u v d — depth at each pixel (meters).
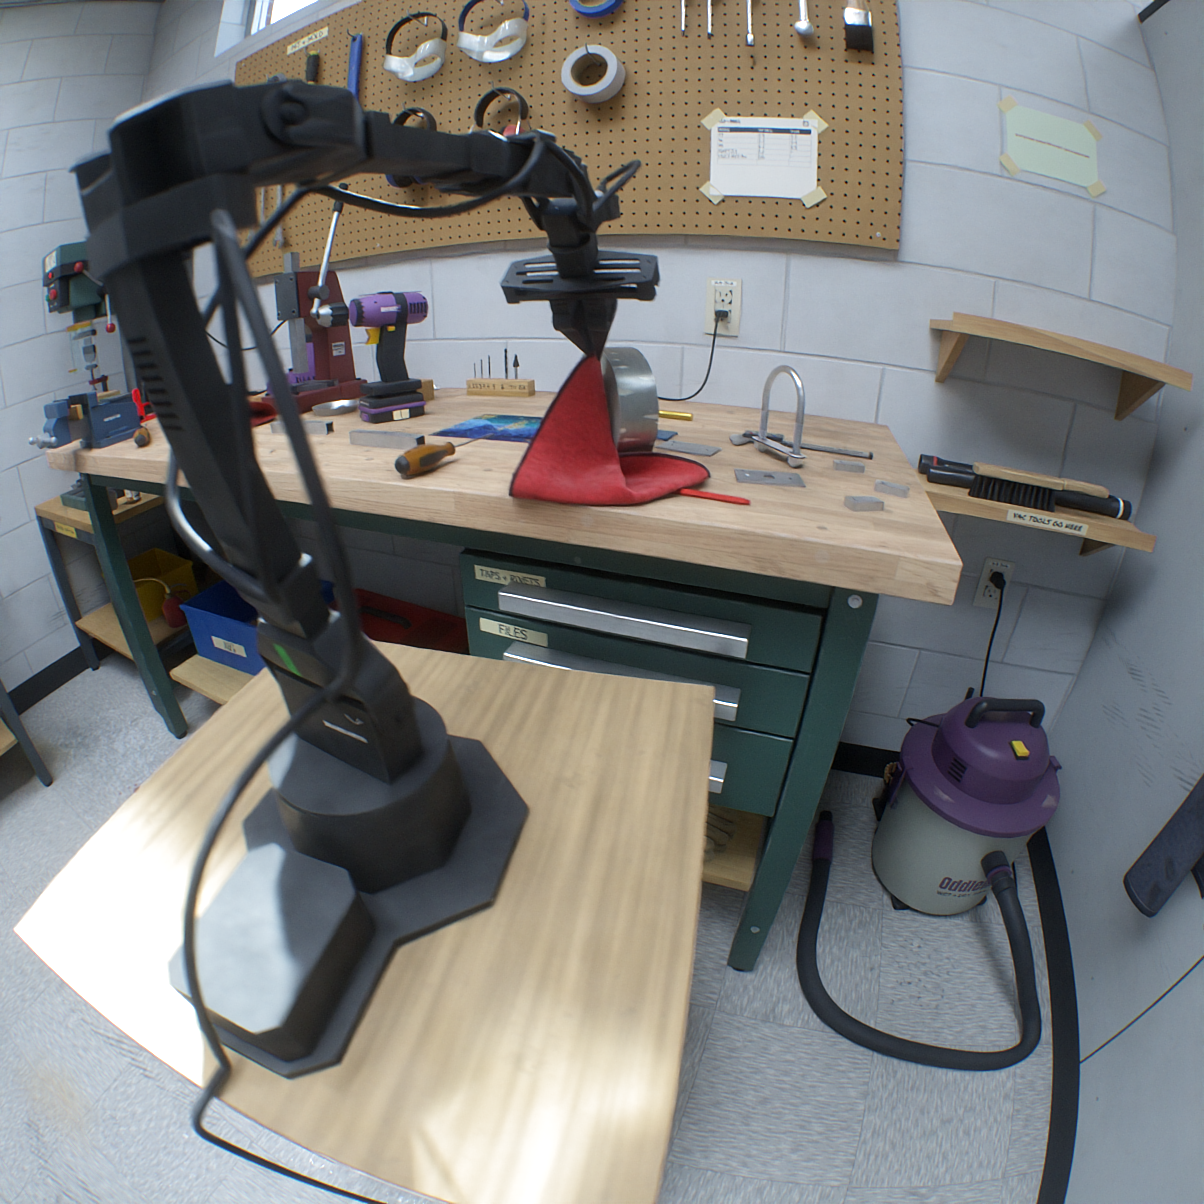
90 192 0.142
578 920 0.332
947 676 1.225
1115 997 0.554
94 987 0.222
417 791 0.328
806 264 0.992
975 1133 0.550
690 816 0.412
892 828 1.048
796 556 0.527
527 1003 0.279
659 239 1.064
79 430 0.924
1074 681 1.107
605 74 0.871
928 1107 0.631
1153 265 0.711
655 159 0.972
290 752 0.346
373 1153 0.185
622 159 0.991
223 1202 0.397
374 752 0.319
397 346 0.961
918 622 1.202
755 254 1.016
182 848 0.346
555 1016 0.272
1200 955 0.393
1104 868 0.768
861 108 0.801
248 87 0.148
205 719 1.533
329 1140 0.186
